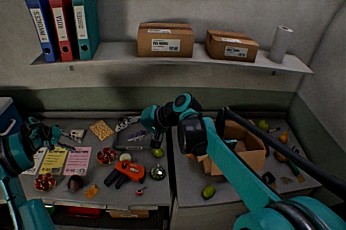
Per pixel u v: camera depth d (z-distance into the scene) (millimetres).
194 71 1220
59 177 988
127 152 1174
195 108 513
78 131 1240
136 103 1352
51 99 1260
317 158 1134
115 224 1410
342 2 944
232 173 311
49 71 1116
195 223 1229
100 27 980
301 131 1321
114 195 955
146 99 1336
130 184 1014
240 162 298
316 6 945
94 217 1420
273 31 1051
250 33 1061
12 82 1130
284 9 956
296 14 974
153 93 1307
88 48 830
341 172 951
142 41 848
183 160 1160
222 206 1051
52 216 1376
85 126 1304
